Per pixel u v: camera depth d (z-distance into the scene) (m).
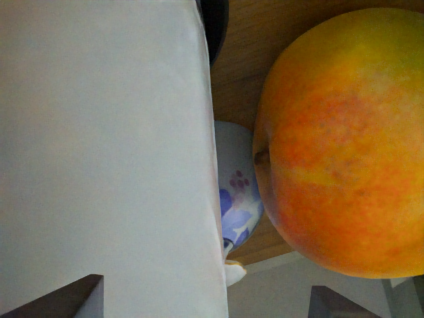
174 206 0.263
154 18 0.293
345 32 0.355
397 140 0.339
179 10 0.310
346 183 0.346
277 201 0.380
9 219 0.235
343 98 0.342
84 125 0.255
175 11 0.306
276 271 0.627
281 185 0.370
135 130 0.265
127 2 0.286
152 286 0.244
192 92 0.297
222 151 0.456
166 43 0.293
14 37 0.261
